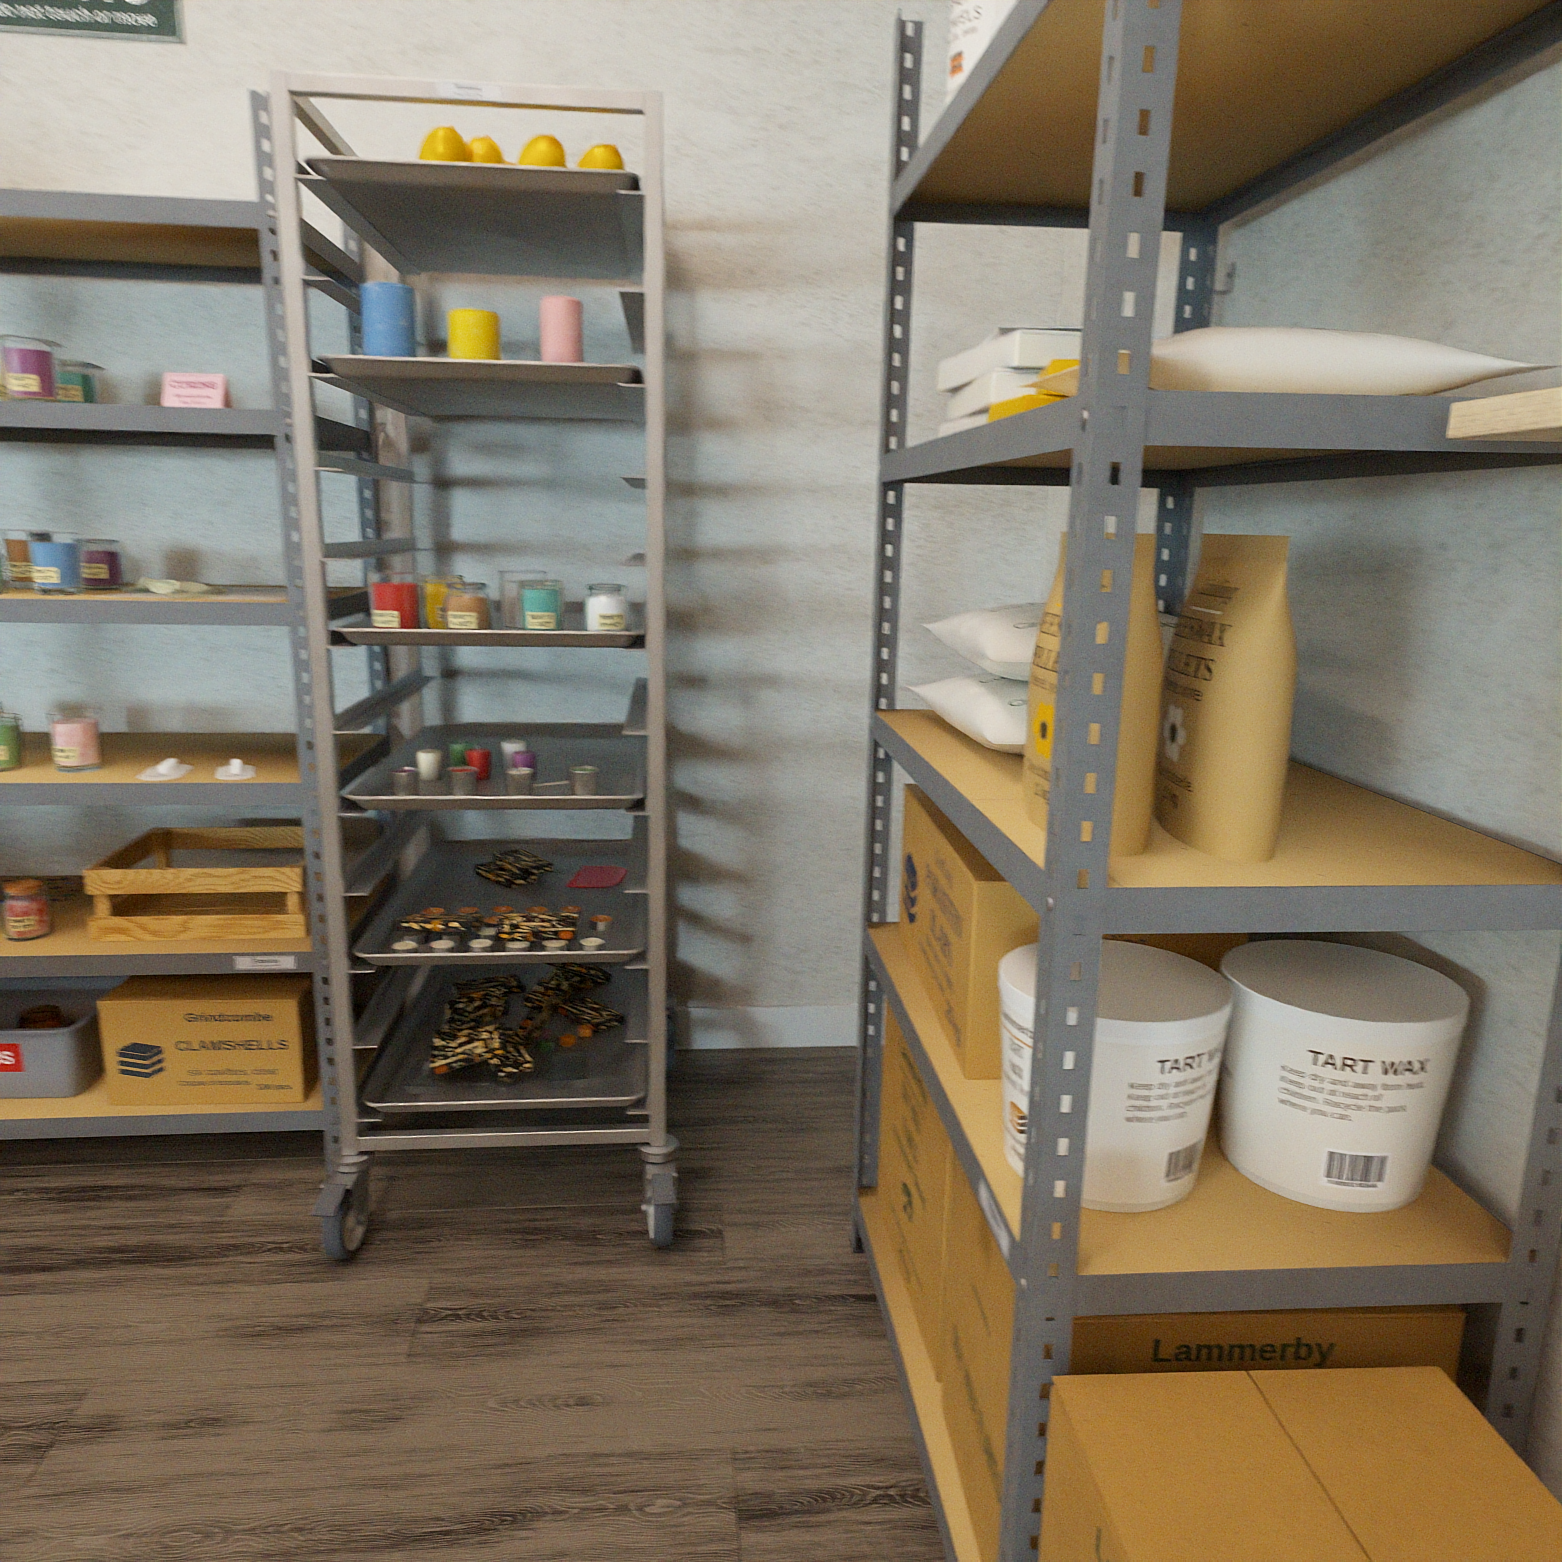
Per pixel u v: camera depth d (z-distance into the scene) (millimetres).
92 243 2083
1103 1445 915
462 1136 1948
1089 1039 955
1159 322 1940
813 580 2515
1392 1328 1112
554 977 2420
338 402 2360
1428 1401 970
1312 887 945
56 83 2203
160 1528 1421
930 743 1530
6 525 2358
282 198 1628
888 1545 1411
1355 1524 850
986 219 1668
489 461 2408
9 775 2024
